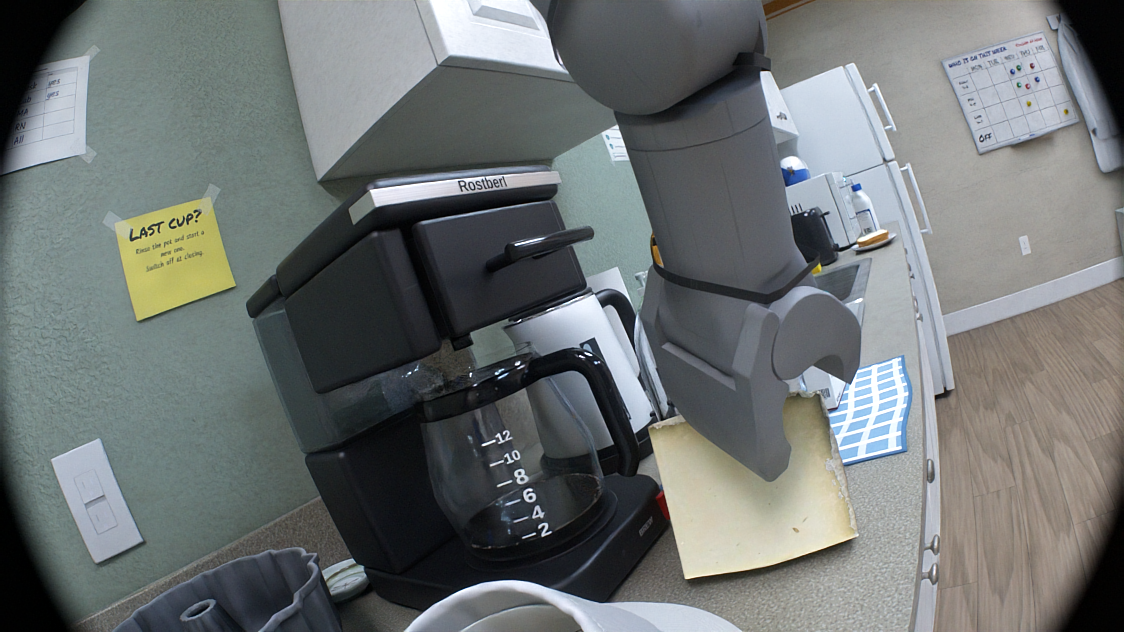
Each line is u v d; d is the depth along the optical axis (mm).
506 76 631
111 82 451
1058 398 1458
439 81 570
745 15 174
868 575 265
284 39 698
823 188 1766
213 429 521
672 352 278
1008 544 1020
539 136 963
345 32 603
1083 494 928
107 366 426
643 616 231
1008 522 1102
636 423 661
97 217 437
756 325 218
